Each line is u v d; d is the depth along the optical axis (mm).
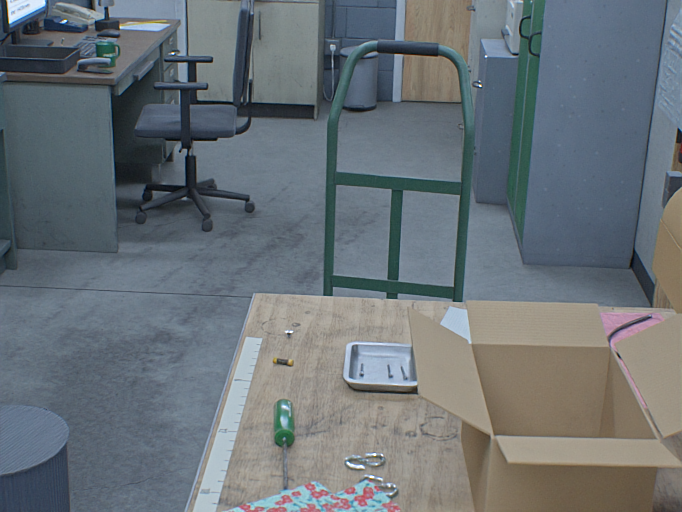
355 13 7064
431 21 7070
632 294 4347
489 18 5526
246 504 1361
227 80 6653
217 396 3483
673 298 1608
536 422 1544
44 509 2531
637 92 4322
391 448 1525
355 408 1627
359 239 4835
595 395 1528
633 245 4557
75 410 3376
